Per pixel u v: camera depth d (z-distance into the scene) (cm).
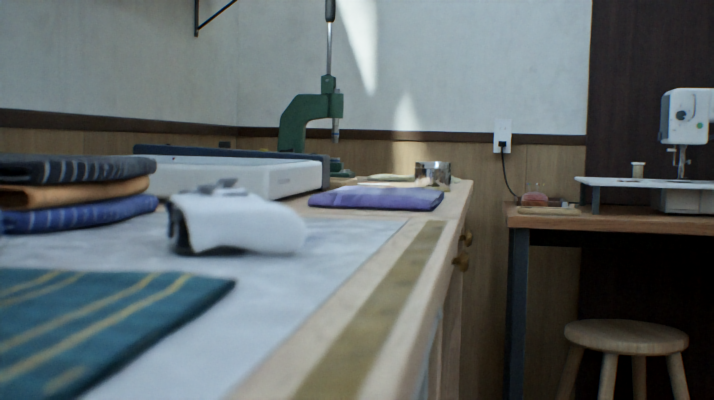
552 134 258.5
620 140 251.6
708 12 246.2
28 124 147.4
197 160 134.7
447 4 260.9
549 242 246.8
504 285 263.7
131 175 98.5
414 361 43.2
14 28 143.1
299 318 46.9
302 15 267.1
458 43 261.2
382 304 51.1
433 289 58.5
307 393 32.7
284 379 34.7
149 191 124.0
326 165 165.6
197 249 69.6
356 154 267.4
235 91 269.4
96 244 76.2
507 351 249.6
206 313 47.6
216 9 247.9
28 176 82.0
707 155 248.6
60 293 48.0
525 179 260.9
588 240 245.3
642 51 249.3
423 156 264.7
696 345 252.2
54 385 30.9
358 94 266.2
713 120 211.8
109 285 50.5
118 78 184.0
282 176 130.0
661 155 250.3
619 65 250.4
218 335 42.3
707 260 250.4
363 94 266.0
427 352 89.1
